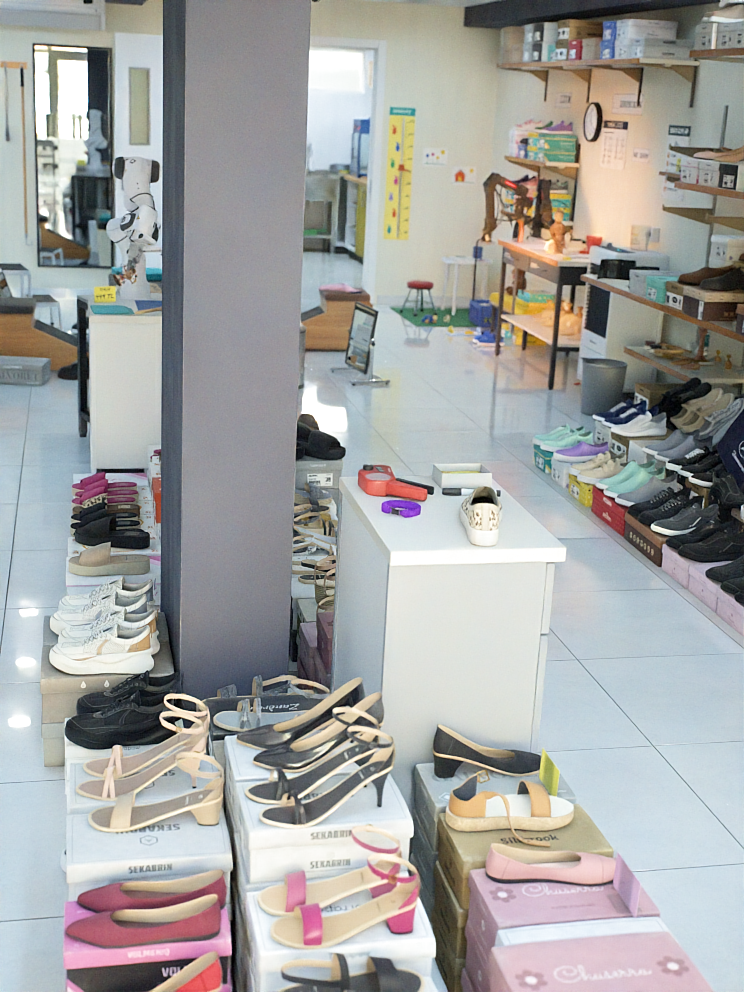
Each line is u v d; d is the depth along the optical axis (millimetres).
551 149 9375
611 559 5322
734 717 3985
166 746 2823
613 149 8826
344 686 2749
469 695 2935
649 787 3547
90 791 2721
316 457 5273
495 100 11262
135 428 5860
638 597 4923
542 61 9094
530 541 2904
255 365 3241
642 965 2098
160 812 2626
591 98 9201
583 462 6323
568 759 3675
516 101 10736
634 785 3553
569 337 8520
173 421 3521
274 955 2259
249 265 3169
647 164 8325
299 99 3085
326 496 5106
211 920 2337
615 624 4653
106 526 4467
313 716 2769
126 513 5077
